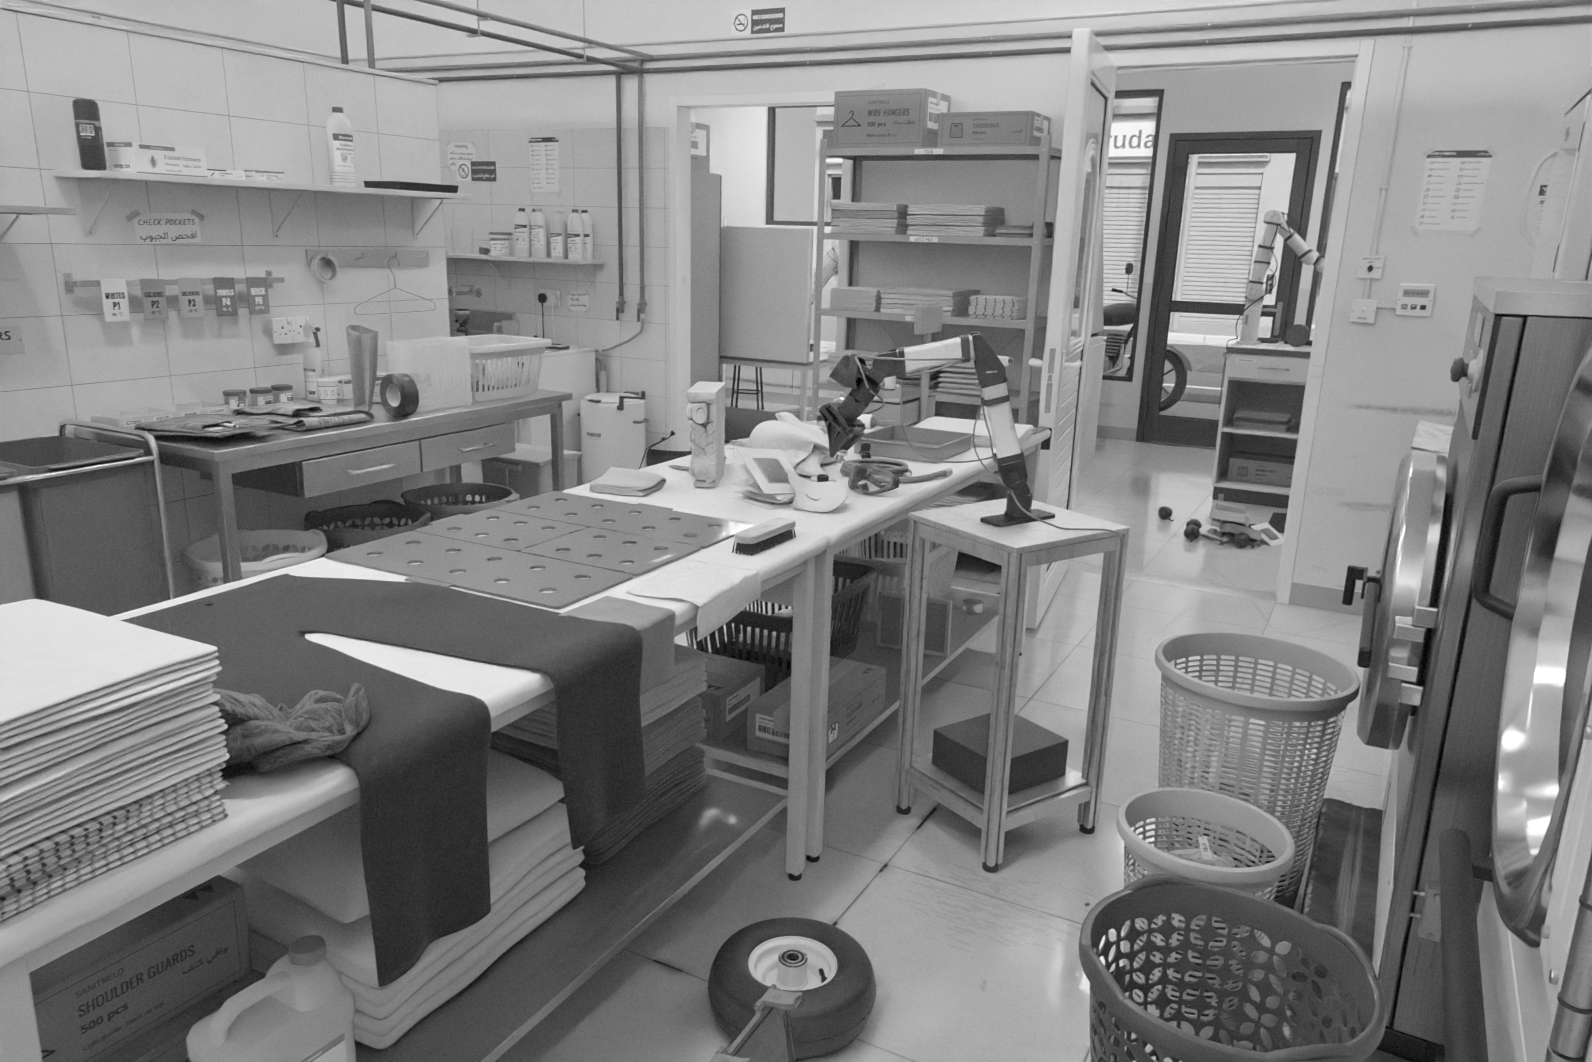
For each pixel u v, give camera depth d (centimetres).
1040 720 364.6
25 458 320.7
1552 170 291.5
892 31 518.7
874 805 307.3
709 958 241.2
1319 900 244.5
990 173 511.3
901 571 364.9
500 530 245.6
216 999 171.3
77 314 332.9
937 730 295.7
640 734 191.6
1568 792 97.2
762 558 232.9
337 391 390.8
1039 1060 214.5
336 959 180.3
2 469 285.5
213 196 364.1
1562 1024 88.4
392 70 658.3
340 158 389.8
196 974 169.2
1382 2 428.9
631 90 590.5
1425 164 433.0
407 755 144.4
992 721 268.0
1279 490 664.7
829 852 283.5
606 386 639.5
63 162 323.9
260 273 382.4
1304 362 641.2
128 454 305.9
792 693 258.9
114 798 114.4
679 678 251.3
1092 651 427.1
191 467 318.3
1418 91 429.4
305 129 389.7
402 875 146.0
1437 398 447.6
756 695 307.2
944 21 506.7
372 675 166.3
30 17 311.8
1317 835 275.1
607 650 180.1
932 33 510.3
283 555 342.9
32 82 314.3
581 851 224.1
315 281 401.6
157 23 574.3
